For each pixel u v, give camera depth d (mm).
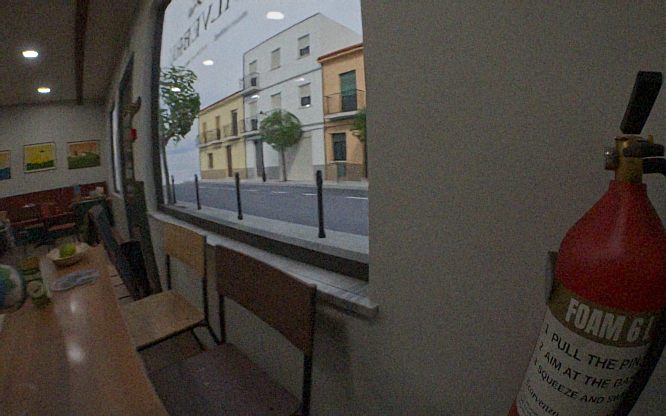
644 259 143
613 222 179
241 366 724
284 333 607
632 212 165
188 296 1448
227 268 793
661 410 169
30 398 184
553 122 293
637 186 167
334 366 673
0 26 1064
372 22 443
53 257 708
